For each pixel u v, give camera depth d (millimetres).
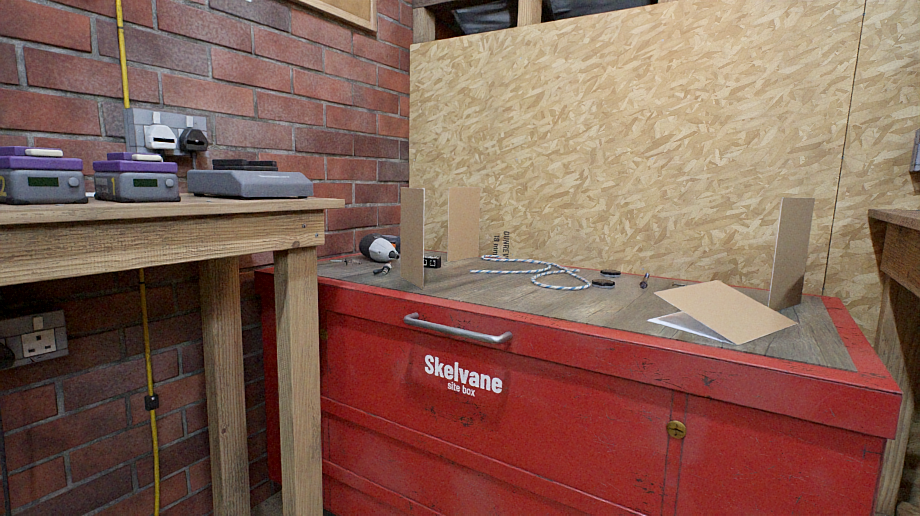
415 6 1643
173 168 705
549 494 830
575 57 1364
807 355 665
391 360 999
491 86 1515
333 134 1410
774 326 785
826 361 644
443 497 968
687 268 1275
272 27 1212
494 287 1047
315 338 970
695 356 672
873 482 592
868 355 679
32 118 837
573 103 1383
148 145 944
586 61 1349
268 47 1205
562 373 796
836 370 620
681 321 814
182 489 1135
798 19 1089
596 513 787
